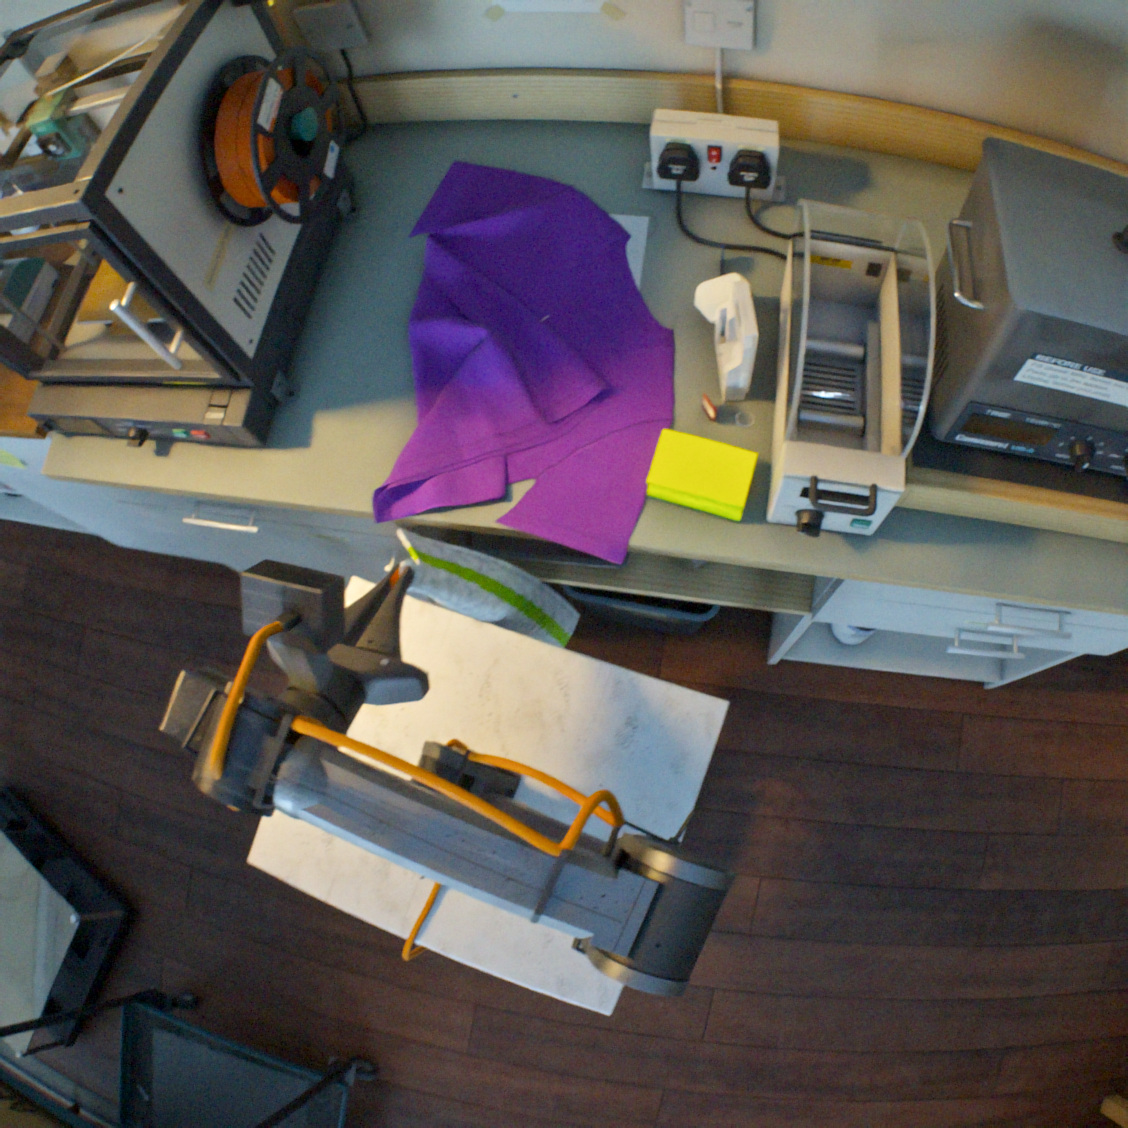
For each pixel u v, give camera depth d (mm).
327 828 463
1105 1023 1292
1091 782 1478
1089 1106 1226
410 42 946
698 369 906
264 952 1653
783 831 1579
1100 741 1500
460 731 832
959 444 759
